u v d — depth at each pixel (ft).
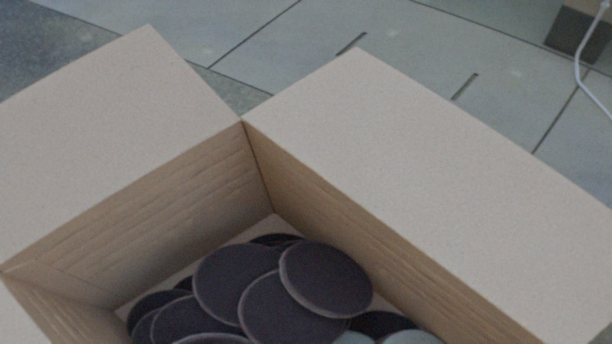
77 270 1.888
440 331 2.147
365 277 2.189
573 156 2.804
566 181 1.523
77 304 2.027
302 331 1.945
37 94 1.544
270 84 3.150
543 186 1.525
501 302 1.388
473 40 3.278
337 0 3.522
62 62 3.361
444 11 3.436
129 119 1.643
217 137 1.760
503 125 2.929
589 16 2.789
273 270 2.060
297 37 3.345
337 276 2.104
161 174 1.728
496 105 3.002
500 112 2.976
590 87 3.052
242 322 1.887
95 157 1.614
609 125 2.901
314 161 1.646
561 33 3.053
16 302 1.445
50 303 1.719
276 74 3.189
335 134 1.680
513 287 1.403
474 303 1.509
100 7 3.640
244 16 3.477
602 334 2.281
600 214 1.462
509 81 3.092
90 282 2.038
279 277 2.012
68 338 1.540
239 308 1.894
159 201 1.869
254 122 1.734
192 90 1.703
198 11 3.533
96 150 1.614
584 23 2.863
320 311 1.914
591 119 2.928
